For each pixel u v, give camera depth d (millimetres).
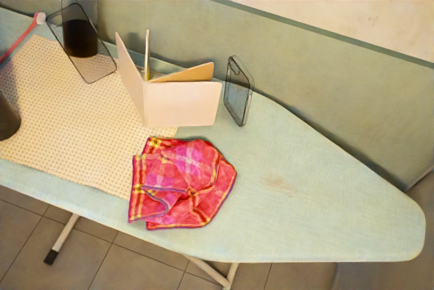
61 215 1580
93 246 1528
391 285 983
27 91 813
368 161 1057
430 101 816
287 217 719
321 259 692
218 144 786
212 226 700
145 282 1475
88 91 826
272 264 1546
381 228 723
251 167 766
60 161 739
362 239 709
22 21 913
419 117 863
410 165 1009
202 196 687
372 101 873
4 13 922
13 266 1467
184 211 675
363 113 913
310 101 942
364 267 1223
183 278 1493
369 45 756
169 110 745
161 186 690
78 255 1506
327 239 704
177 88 694
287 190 747
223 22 835
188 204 678
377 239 711
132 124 793
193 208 684
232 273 1490
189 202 680
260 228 705
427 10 661
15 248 1501
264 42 841
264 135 806
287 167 772
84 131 776
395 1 667
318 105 944
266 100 852
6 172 721
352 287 1269
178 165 697
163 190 687
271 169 767
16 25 906
